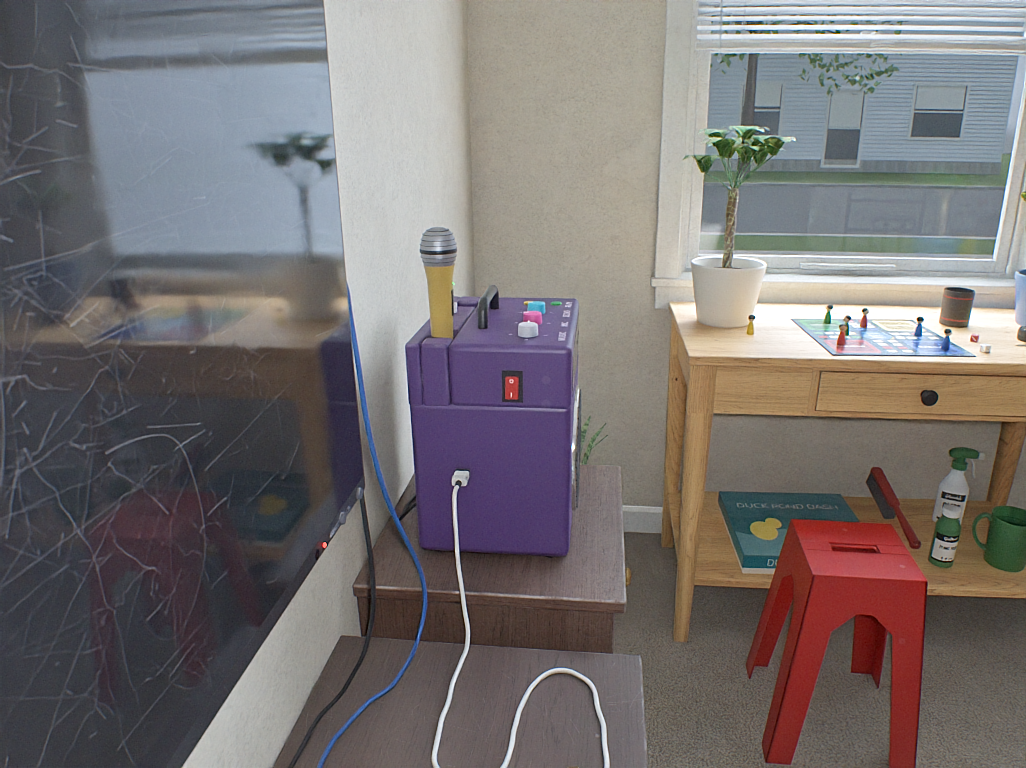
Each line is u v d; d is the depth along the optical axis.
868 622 1.569
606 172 1.906
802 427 2.080
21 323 0.267
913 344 1.543
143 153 0.337
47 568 0.283
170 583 0.370
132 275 0.333
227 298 0.422
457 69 1.718
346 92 0.983
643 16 1.770
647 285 1.994
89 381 0.306
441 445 1.055
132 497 0.337
